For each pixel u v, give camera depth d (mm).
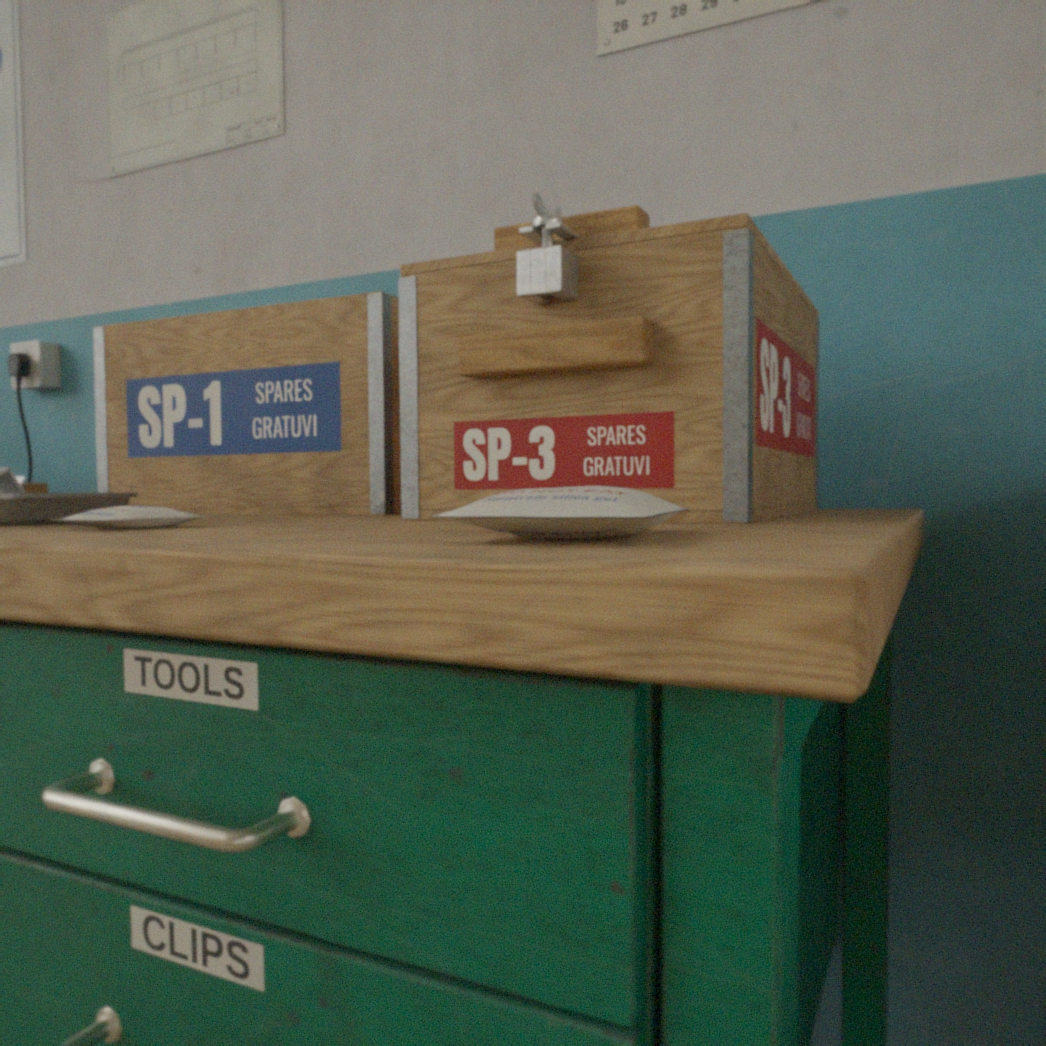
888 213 984
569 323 610
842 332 1012
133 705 435
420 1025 363
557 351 614
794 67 1024
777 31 1031
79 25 1581
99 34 1558
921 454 980
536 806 333
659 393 602
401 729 361
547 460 642
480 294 663
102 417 999
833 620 253
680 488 598
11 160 1682
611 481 620
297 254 1374
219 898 413
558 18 1156
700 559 294
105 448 999
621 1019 321
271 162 1390
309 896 387
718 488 586
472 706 345
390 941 368
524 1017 340
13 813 483
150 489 973
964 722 971
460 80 1228
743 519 579
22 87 1661
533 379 645
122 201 1550
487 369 640
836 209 1009
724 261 577
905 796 1002
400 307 695
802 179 1025
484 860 345
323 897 384
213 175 1448
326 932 384
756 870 306
